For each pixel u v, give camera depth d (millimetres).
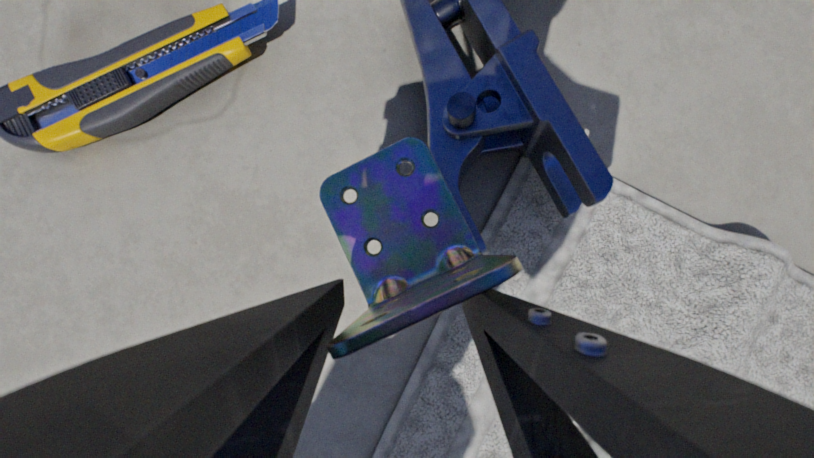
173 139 194
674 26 203
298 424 66
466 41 200
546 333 55
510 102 151
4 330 188
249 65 196
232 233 193
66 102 179
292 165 195
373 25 199
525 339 60
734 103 203
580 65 201
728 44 204
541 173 183
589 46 202
